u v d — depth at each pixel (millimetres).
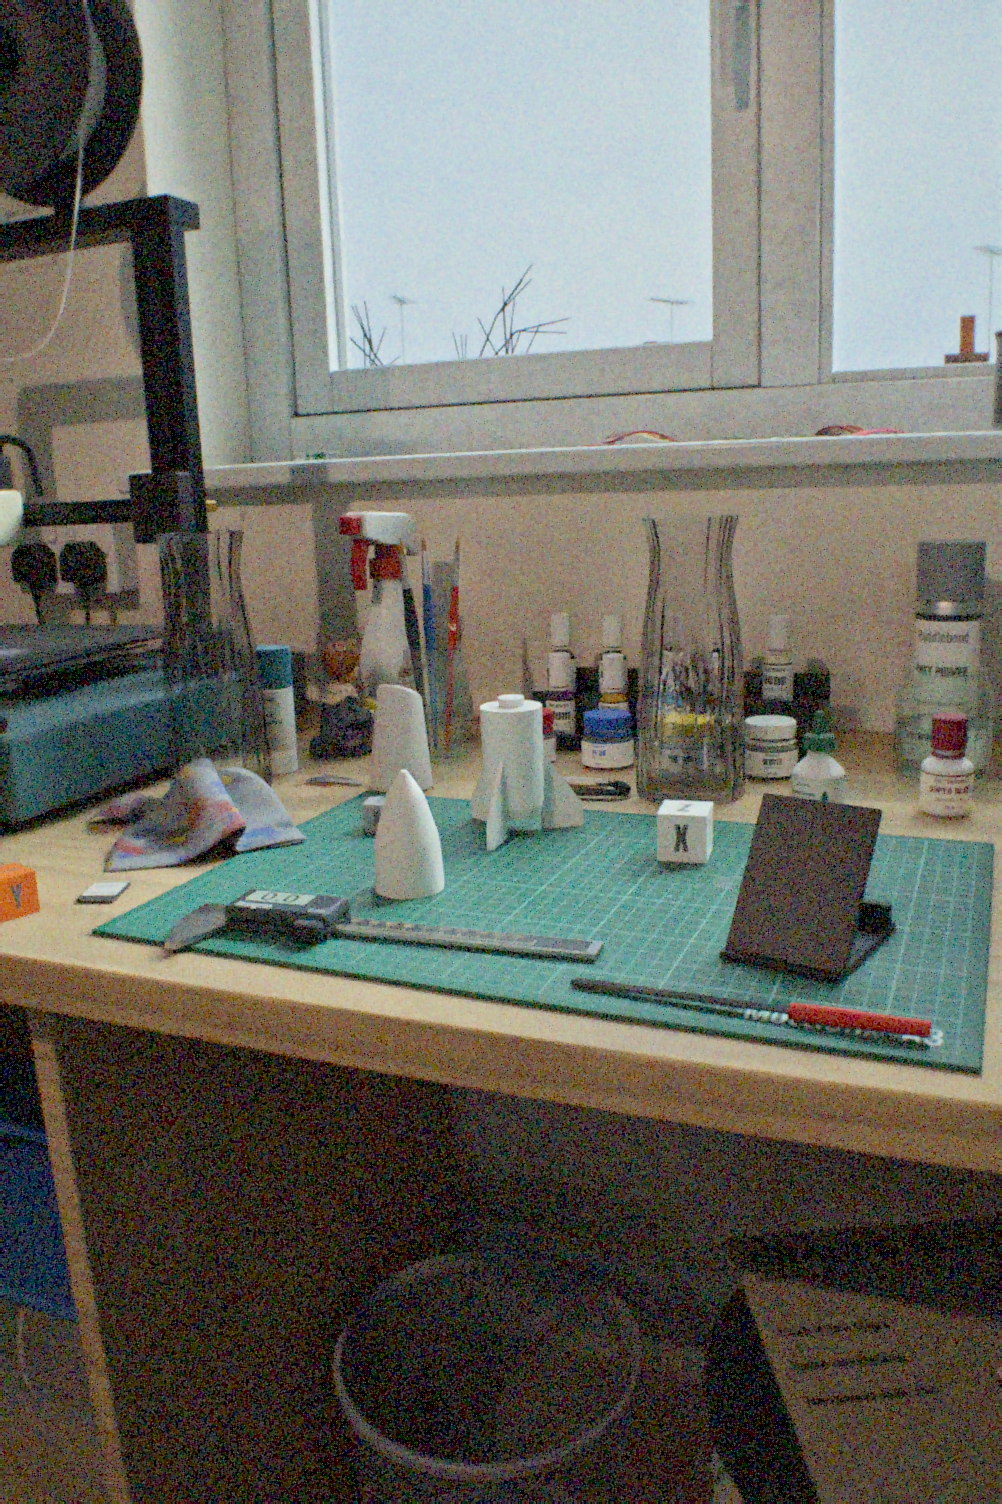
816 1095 443
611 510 1089
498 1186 1318
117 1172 727
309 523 1213
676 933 585
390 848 645
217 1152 830
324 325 1344
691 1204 1228
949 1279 719
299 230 1329
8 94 882
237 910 606
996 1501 553
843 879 535
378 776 879
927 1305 697
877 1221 1151
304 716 1198
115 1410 732
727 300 1171
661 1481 1131
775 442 983
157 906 650
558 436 1256
